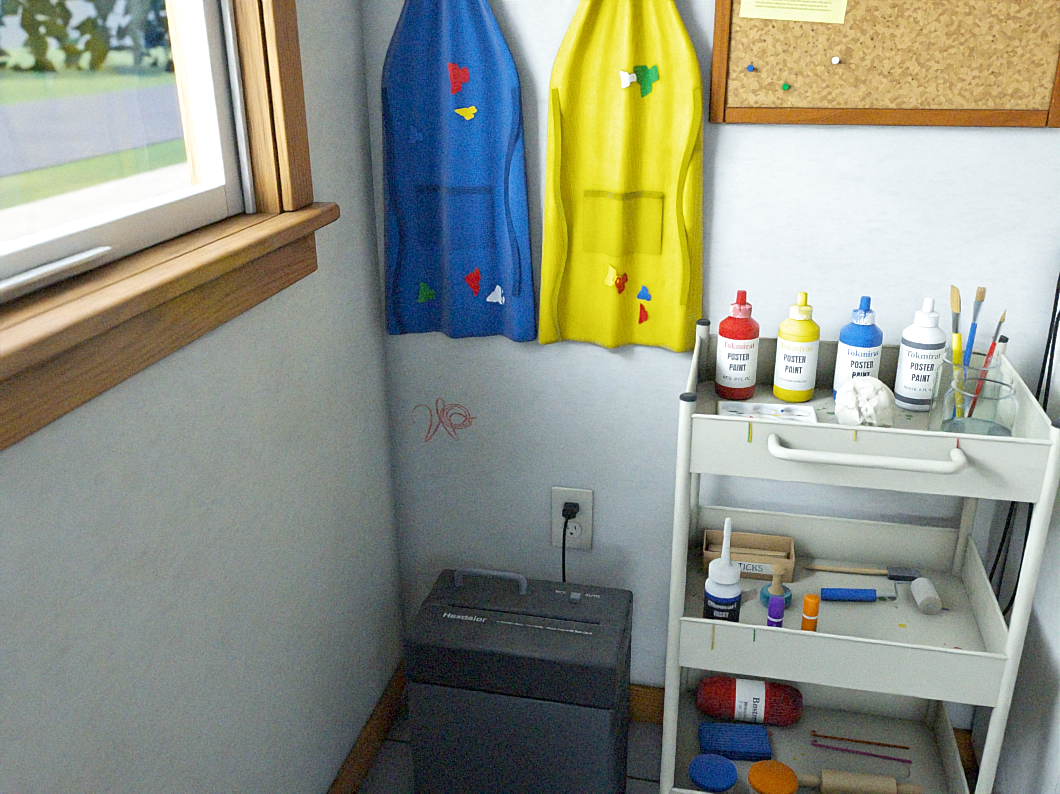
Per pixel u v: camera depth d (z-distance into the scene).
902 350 1.317
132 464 0.958
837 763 1.495
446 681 1.348
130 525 0.962
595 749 1.332
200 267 0.972
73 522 0.878
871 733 1.556
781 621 1.270
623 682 1.391
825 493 1.530
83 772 0.918
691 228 1.390
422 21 1.374
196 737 1.115
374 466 1.606
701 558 1.519
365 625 1.620
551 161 1.399
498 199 1.461
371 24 1.422
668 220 1.408
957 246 1.352
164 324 0.969
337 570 1.485
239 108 1.167
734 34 1.306
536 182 1.452
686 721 1.587
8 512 0.798
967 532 1.434
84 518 0.892
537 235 1.482
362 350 1.518
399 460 1.685
